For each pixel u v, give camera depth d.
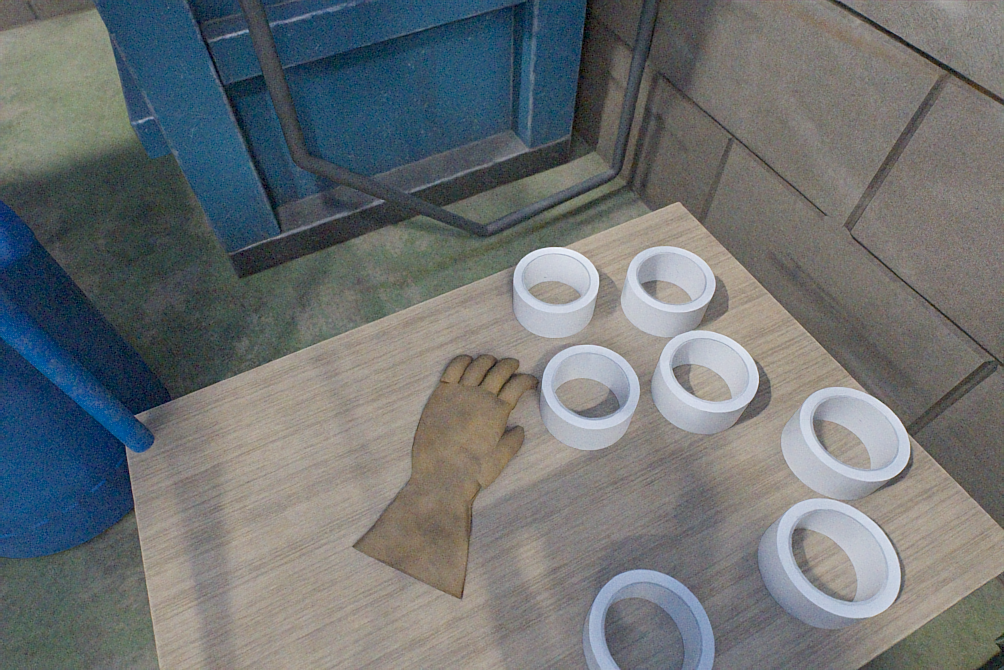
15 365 0.547
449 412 0.630
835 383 0.678
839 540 0.573
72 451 0.636
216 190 0.844
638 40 0.841
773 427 0.649
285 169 0.943
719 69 0.789
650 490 0.612
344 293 0.960
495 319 0.739
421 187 1.011
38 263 0.577
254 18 0.546
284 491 0.619
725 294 0.754
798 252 0.784
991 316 0.590
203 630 0.546
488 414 0.623
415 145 1.021
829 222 0.722
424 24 0.830
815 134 0.694
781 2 0.672
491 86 1.002
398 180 1.021
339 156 0.969
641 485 0.615
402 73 0.912
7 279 0.531
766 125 0.753
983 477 0.664
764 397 0.670
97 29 1.444
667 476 0.620
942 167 0.580
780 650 0.527
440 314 0.746
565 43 0.927
